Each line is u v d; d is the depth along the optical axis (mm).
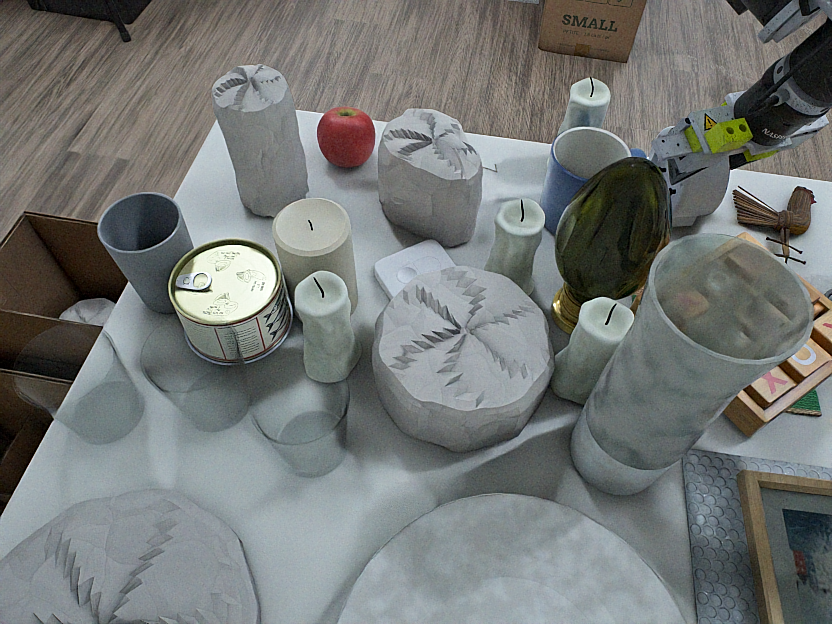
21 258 1310
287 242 555
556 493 555
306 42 2159
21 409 1168
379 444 577
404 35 2193
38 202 1726
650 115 1981
